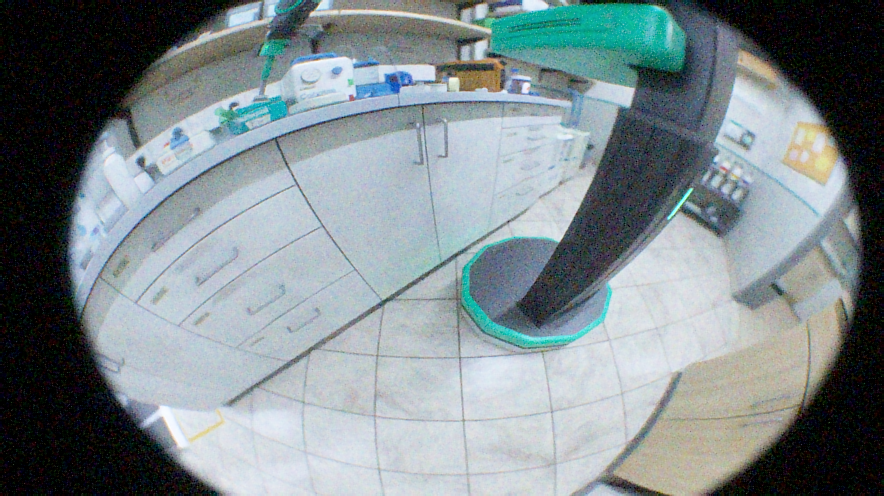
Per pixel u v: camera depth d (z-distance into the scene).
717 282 0.950
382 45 0.455
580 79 1.328
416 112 0.392
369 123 0.343
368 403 0.575
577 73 0.236
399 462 0.378
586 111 1.756
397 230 0.637
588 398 0.581
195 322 0.239
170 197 0.129
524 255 0.821
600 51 0.088
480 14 0.424
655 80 0.100
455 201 0.748
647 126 0.147
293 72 0.250
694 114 0.096
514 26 0.105
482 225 1.024
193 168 0.134
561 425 0.504
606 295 0.680
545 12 0.065
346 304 0.671
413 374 0.687
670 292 0.931
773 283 0.505
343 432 0.453
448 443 0.467
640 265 1.088
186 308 0.214
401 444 0.449
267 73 0.149
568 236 0.360
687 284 0.963
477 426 0.528
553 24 0.077
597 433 0.445
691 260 1.116
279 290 0.431
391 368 0.699
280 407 0.471
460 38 0.557
